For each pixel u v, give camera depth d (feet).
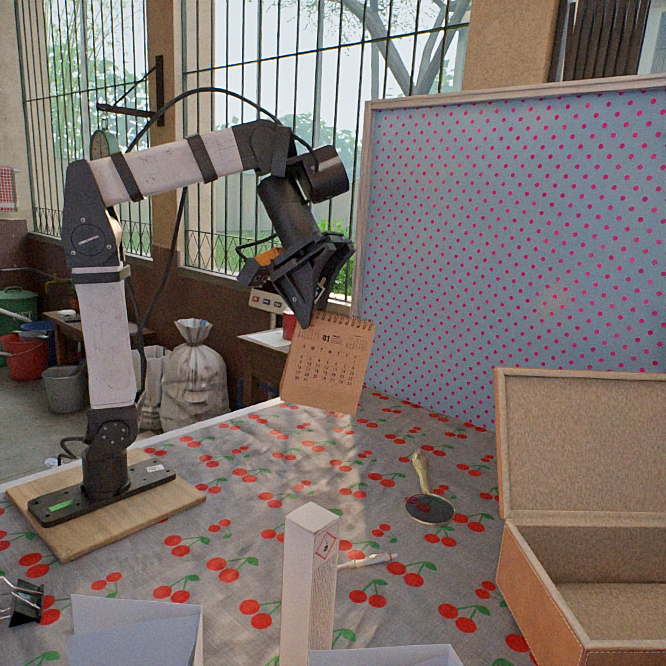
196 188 9.241
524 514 2.141
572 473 2.216
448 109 3.504
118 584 2.058
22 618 1.855
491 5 5.045
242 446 3.223
